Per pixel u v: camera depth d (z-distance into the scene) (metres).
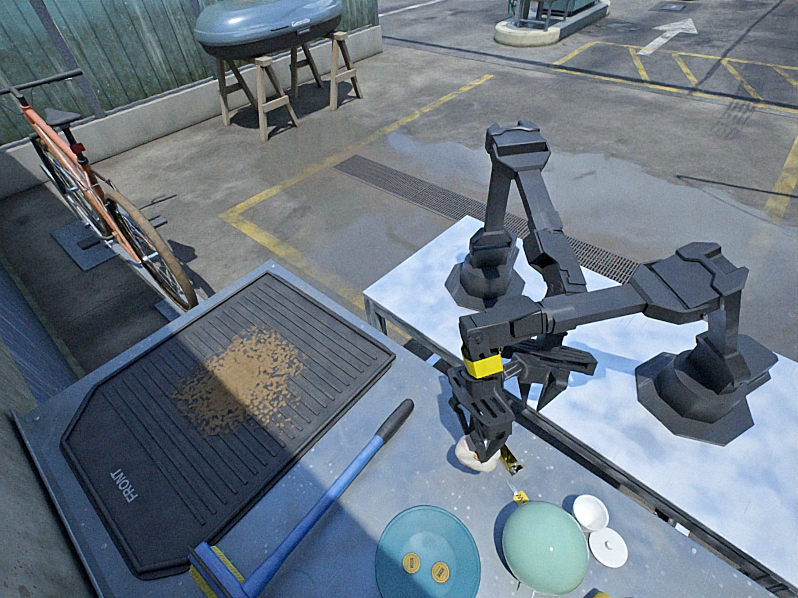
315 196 2.890
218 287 2.278
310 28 3.396
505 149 0.733
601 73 4.276
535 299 1.057
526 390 0.664
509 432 0.542
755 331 1.851
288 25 3.186
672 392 0.800
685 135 3.204
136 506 0.719
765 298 1.984
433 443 0.772
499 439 0.582
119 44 3.253
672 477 0.733
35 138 2.116
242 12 3.054
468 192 2.808
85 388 0.909
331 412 0.825
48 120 1.582
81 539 0.677
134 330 2.086
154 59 3.483
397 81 4.467
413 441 0.777
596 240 2.367
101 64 3.234
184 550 0.666
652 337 0.950
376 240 2.491
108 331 2.092
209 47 3.174
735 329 0.635
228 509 0.707
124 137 3.556
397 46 5.425
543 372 0.587
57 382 1.445
